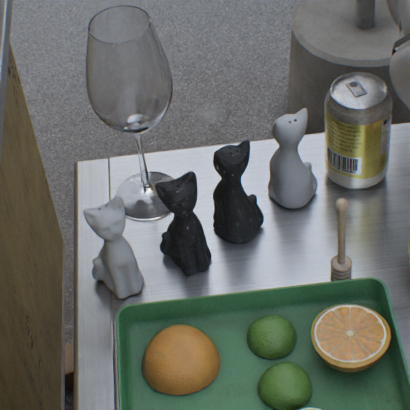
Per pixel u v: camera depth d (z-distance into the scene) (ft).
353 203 3.539
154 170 3.736
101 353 3.207
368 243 3.411
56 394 5.267
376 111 3.321
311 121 7.702
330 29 7.461
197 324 3.233
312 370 3.078
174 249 3.377
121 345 3.125
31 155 5.366
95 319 3.299
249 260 3.408
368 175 3.499
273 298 3.214
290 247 3.430
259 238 3.470
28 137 5.337
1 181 4.480
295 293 3.206
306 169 3.487
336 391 3.021
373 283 3.193
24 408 4.394
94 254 3.488
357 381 3.037
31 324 4.797
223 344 3.172
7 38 4.654
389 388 3.011
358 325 3.050
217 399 3.040
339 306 3.105
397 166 3.639
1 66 4.449
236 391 3.052
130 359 3.159
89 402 3.088
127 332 3.222
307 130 7.797
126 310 3.204
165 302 3.199
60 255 5.988
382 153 3.462
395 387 3.006
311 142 3.761
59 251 5.967
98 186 3.706
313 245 3.427
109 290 3.376
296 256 3.402
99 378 3.144
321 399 3.007
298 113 3.355
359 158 3.437
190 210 3.201
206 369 3.051
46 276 5.395
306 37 7.379
